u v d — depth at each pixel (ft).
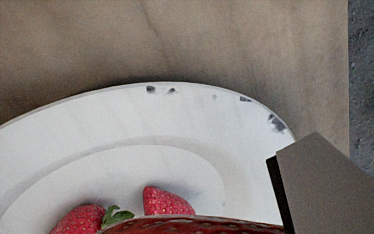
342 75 0.744
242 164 0.713
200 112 0.598
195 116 0.600
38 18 0.492
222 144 0.663
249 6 0.587
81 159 0.621
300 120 0.778
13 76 0.524
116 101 0.531
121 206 0.719
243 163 0.712
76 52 0.535
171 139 0.624
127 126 0.569
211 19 0.577
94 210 0.648
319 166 0.181
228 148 0.674
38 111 0.492
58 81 0.551
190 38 0.584
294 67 0.690
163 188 0.730
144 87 0.531
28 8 0.481
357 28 4.953
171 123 0.594
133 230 0.203
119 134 0.574
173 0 0.540
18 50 0.506
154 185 0.717
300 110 0.761
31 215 0.656
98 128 0.552
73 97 0.500
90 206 0.653
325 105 0.778
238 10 0.584
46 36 0.508
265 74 0.676
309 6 0.625
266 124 0.661
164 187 0.729
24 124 0.502
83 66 0.550
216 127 0.631
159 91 0.545
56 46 0.520
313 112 0.778
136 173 0.683
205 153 0.693
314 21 0.646
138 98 0.541
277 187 0.193
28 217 0.656
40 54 0.519
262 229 0.216
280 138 0.694
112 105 0.533
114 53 0.555
